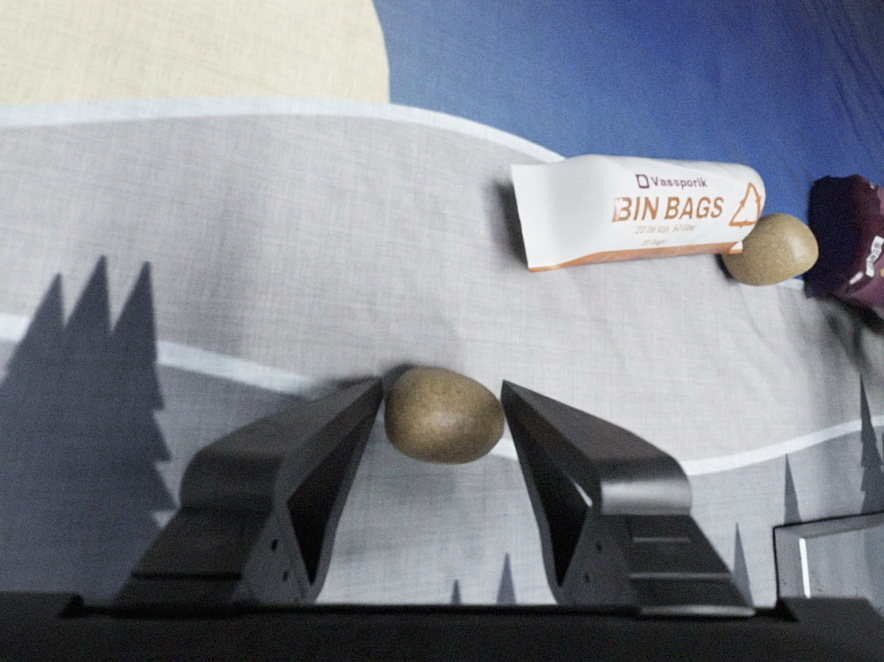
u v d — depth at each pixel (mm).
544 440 98
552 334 194
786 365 268
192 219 139
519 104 205
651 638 51
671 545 63
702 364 235
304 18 165
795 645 51
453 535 160
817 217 299
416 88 182
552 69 218
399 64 180
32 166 123
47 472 115
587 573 74
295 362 145
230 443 74
